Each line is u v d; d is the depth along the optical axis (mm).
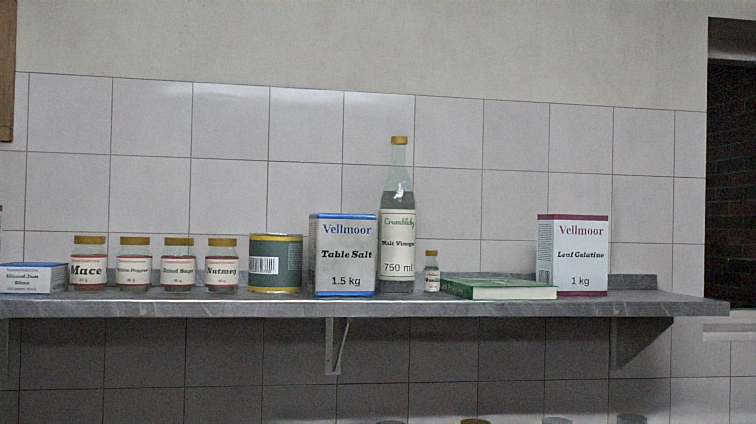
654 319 1444
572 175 1580
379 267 1342
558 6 1578
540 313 1284
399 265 1324
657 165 1619
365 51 1495
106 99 1397
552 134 1572
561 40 1578
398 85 1507
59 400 1374
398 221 1325
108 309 1145
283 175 1460
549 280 1391
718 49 1822
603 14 1598
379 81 1500
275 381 1452
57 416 1373
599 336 1587
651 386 1610
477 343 1534
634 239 1606
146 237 1264
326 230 1274
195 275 1289
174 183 1419
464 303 1257
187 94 1426
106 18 1398
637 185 1609
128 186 1403
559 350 1569
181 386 1417
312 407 1466
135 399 1400
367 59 1496
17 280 1192
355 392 1483
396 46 1508
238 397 1438
